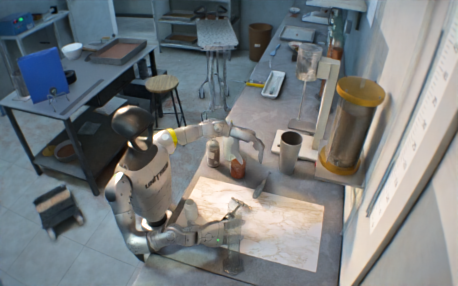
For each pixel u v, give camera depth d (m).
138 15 6.167
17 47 3.563
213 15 4.338
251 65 4.196
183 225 1.084
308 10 3.370
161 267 0.954
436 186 0.412
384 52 0.924
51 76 1.905
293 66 2.117
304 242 1.027
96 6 4.539
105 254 1.947
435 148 0.406
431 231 0.395
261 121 1.586
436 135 0.410
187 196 1.192
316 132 1.310
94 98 2.146
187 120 3.153
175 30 4.797
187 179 2.502
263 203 1.164
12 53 3.510
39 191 2.368
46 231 1.962
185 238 0.893
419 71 0.525
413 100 0.540
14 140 2.912
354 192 0.941
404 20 0.665
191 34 4.667
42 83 1.897
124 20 6.075
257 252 1.000
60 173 2.540
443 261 0.338
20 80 1.918
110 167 2.606
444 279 0.322
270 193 1.204
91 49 2.623
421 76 0.510
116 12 6.280
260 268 0.955
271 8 4.091
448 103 0.382
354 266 0.721
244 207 1.149
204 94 3.438
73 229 2.092
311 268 0.949
